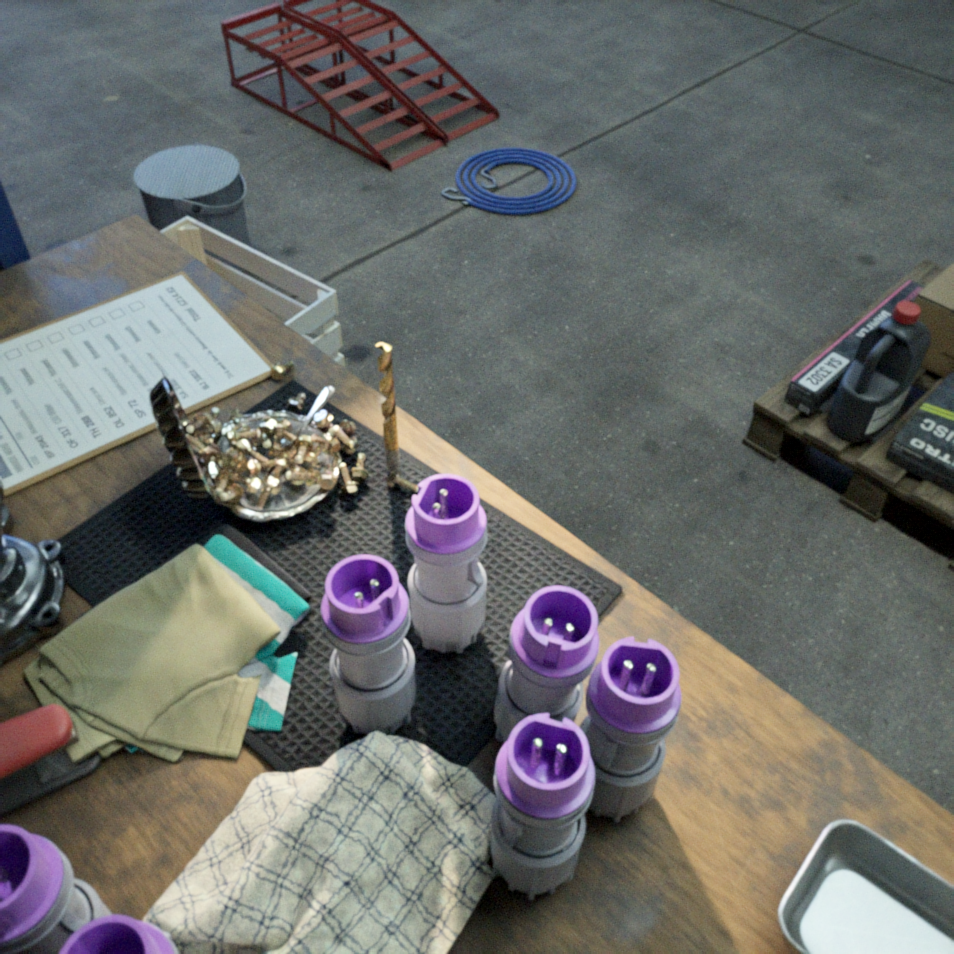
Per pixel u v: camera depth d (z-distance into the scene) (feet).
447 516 2.210
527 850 1.892
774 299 8.466
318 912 1.917
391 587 1.961
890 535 6.615
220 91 11.103
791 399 6.831
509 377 7.706
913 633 6.062
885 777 2.269
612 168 10.000
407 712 2.253
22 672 2.437
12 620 2.431
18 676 2.429
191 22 12.440
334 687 2.190
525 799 1.736
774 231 9.215
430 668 2.448
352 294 8.445
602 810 2.150
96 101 10.897
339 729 2.327
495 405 7.477
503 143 10.338
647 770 2.031
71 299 3.512
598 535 6.585
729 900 2.071
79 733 2.271
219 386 3.177
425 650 2.484
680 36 12.315
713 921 2.041
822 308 8.384
